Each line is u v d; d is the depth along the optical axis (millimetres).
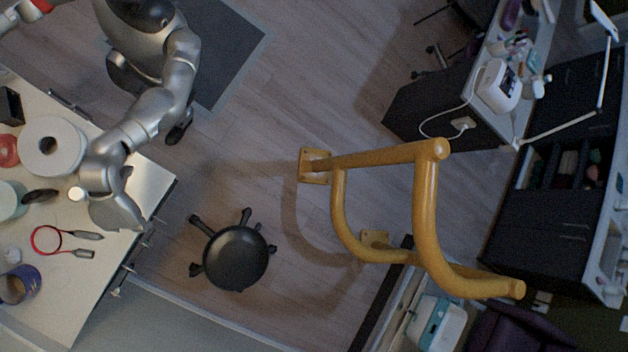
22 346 628
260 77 1889
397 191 2247
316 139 2017
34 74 1427
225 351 1346
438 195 2394
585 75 2499
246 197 1833
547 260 2001
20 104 713
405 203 2270
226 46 1814
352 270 2086
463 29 2579
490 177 2631
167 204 1669
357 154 1454
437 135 1973
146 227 604
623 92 2067
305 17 2016
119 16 623
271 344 1753
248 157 1845
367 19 2201
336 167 1640
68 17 1491
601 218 1809
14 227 704
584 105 2370
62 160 681
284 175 1926
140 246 1608
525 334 1870
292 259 1928
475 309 2280
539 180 2605
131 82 1131
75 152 693
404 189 2271
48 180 742
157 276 1634
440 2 2490
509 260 2249
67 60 1491
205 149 1754
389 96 2248
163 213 1660
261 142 1878
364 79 2172
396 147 1189
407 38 2333
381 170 2200
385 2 2269
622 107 2026
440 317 1897
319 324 1983
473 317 2271
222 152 1790
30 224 721
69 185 762
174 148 1692
